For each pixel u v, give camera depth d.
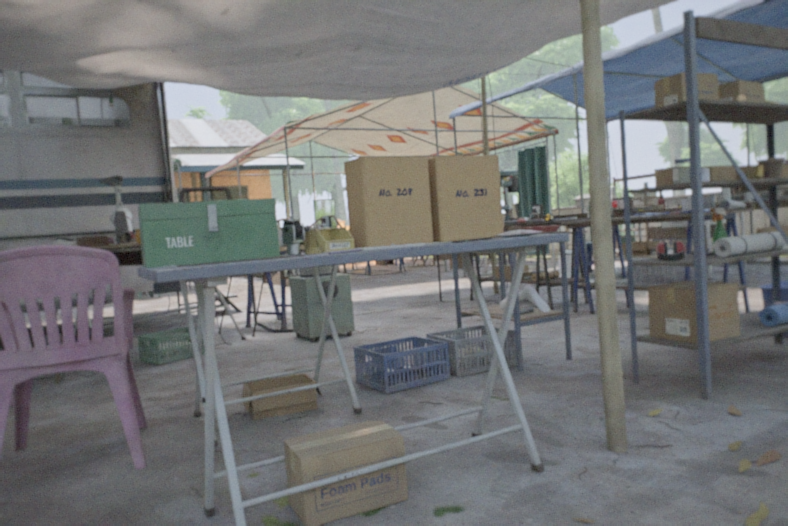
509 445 2.165
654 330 2.782
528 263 11.581
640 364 3.184
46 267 2.053
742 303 4.916
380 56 3.763
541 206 5.996
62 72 3.513
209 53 3.317
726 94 2.760
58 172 5.324
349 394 3.026
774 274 3.371
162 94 5.640
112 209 5.534
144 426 2.722
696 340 2.584
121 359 2.265
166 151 5.664
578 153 7.101
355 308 6.553
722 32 2.521
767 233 2.810
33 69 3.234
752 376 2.801
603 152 1.975
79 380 3.866
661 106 2.719
